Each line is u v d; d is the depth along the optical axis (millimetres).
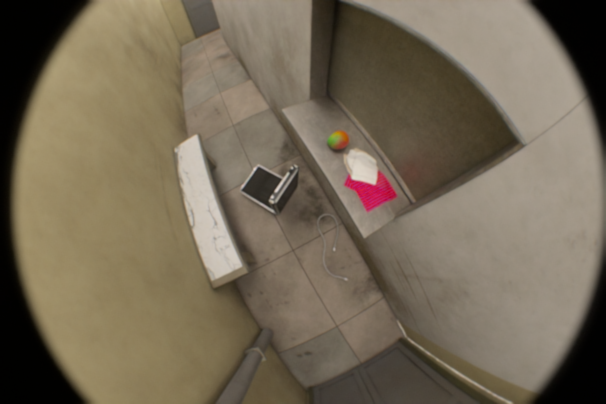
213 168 1943
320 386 1235
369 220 834
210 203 1354
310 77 868
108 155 563
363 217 838
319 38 639
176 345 522
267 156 1996
